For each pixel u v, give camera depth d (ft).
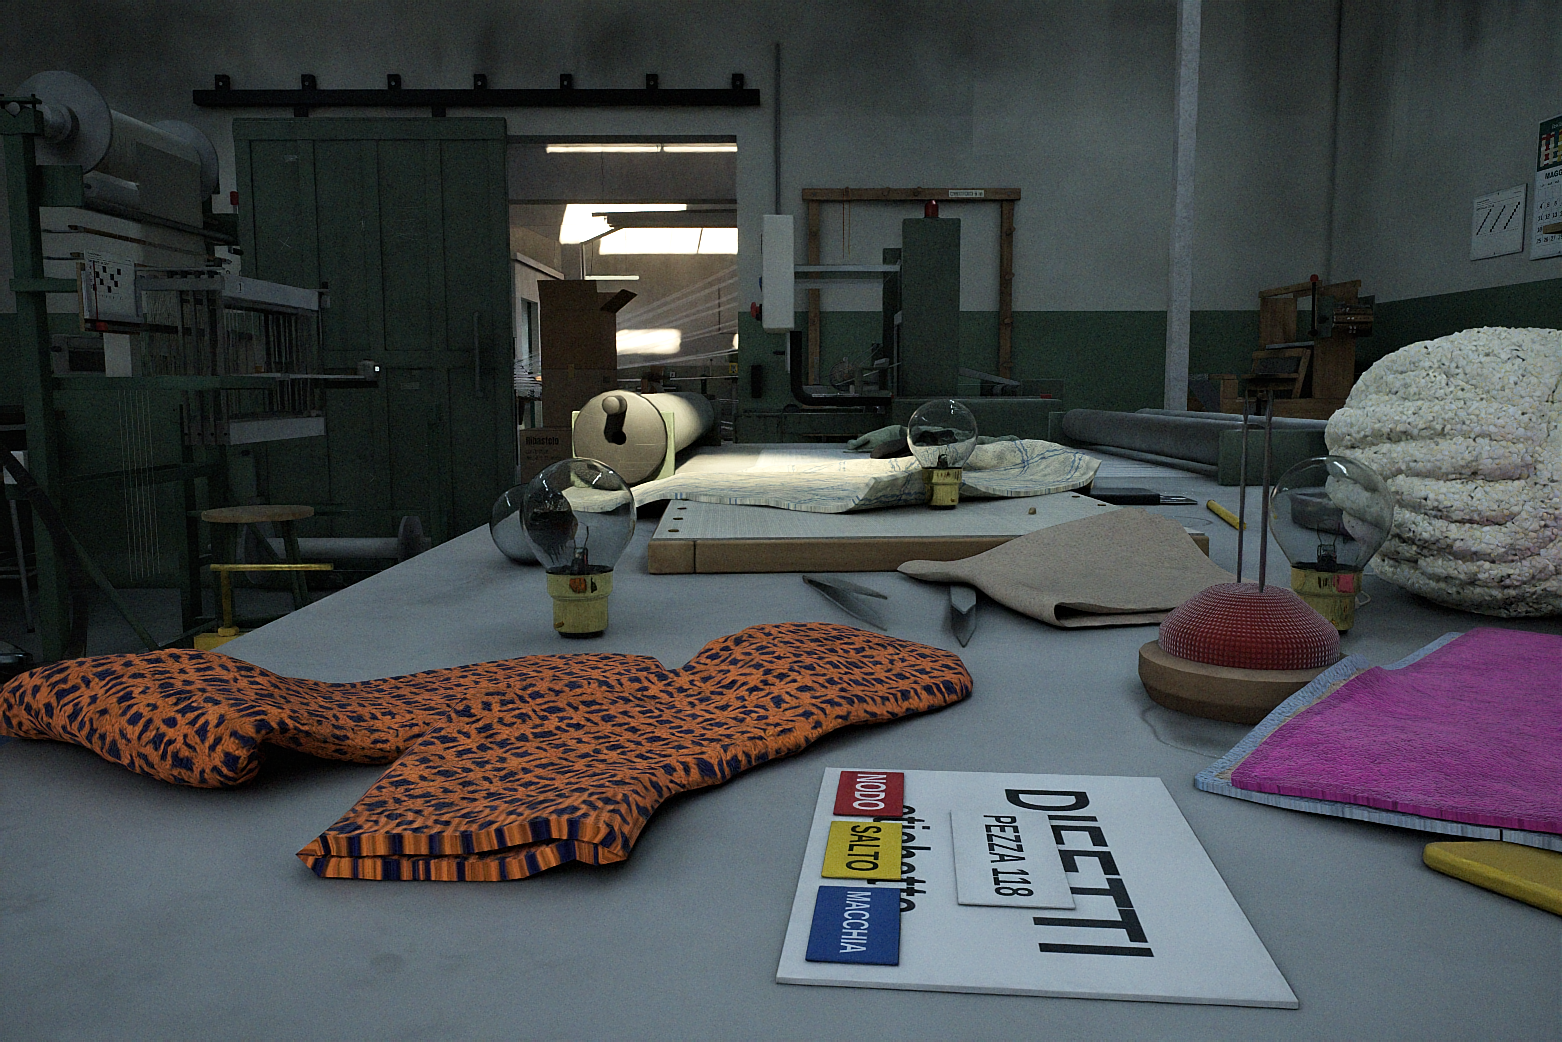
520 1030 0.608
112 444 18.291
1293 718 1.042
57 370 10.491
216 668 1.070
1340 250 17.658
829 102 17.736
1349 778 0.903
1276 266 18.032
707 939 0.707
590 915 0.739
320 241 17.643
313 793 0.961
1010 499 2.742
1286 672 1.143
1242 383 18.234
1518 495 1.518
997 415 10.201
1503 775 0.908
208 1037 0.602
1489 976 0.660
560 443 30.112
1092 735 1.115
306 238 17.607
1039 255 18.003
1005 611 1.724
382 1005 0.632
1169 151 17.832
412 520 15.173
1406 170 15.761
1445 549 1.600
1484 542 1.552
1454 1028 0.607
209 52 17.627
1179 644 1.202
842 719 1.087
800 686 1.126
